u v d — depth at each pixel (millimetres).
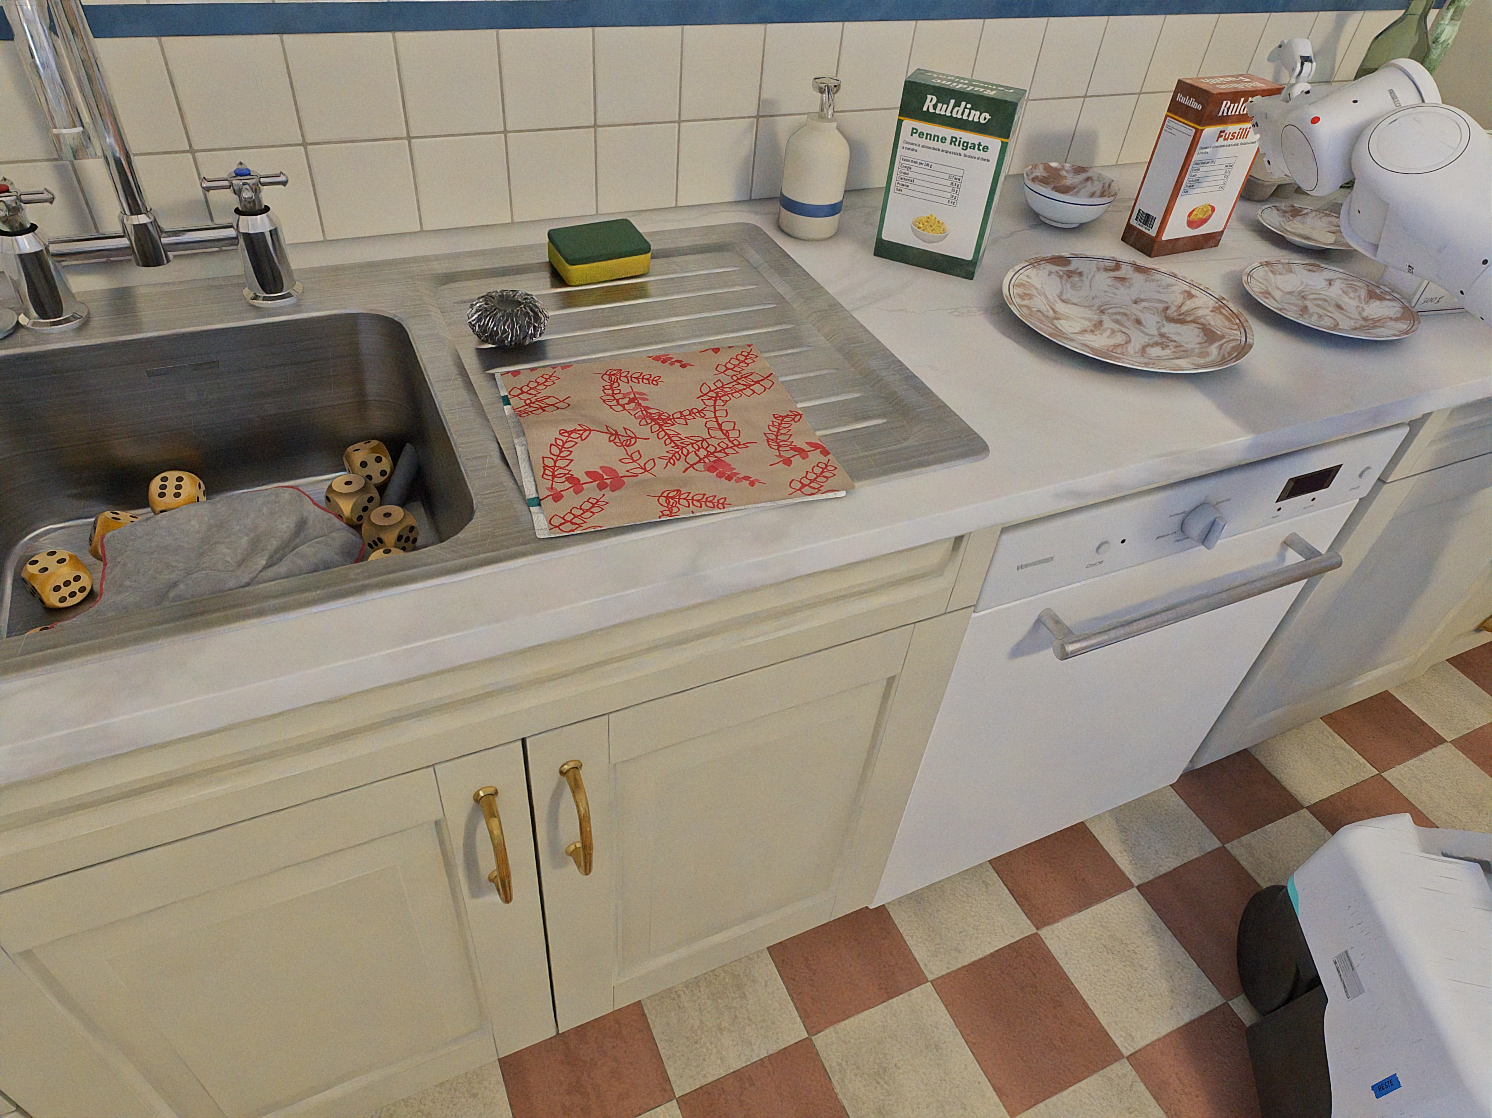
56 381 839
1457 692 1947
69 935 699
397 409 973
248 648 595
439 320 915
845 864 1204
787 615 833
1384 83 776
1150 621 1021
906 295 1038
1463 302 731
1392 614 1477
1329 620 1387
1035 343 981
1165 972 1447
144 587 799
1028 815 1390
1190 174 1108
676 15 1017
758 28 1067
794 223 1110
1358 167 752
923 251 1080
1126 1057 1349
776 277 1041
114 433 884
